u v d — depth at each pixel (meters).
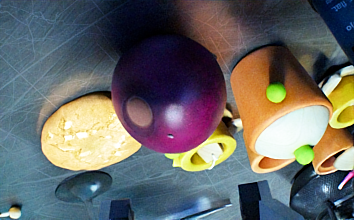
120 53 0.377
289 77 0.401
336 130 0.563
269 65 0.411
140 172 0.533
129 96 0.341
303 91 0.392
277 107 0.388
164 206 0.622
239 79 0.424
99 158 0.439
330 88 0.487
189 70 0.330
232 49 0.419
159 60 0.331
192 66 0.331
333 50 0.471
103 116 0.399
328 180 0.628
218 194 0.648
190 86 0.328
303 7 0.405
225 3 0.372
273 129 0.392
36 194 0.499
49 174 0.477
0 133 0.403
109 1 0.333
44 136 0.408
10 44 0.332
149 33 0.371
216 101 0.340
